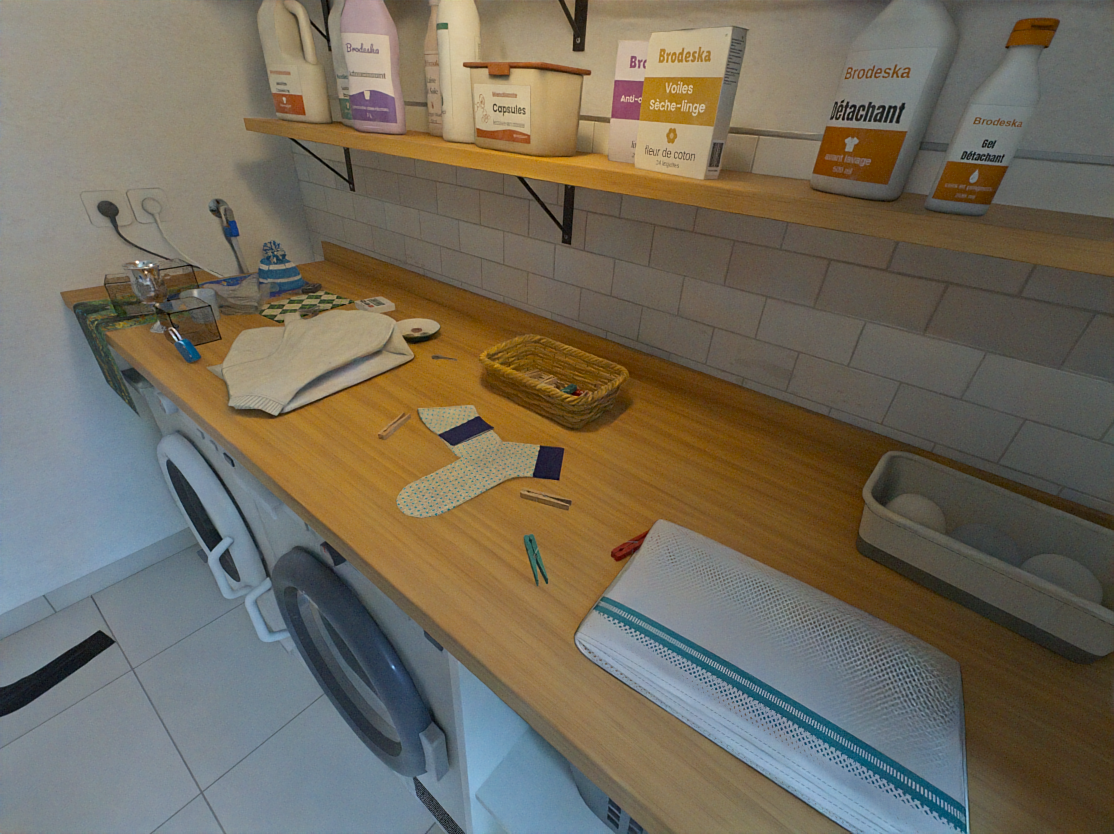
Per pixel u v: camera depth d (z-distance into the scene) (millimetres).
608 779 409
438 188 1179
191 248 1399
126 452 1455
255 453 729
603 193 917
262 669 1358
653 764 412
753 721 446
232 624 1466
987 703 477
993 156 444
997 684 495
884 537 597
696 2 714
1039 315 614
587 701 453
